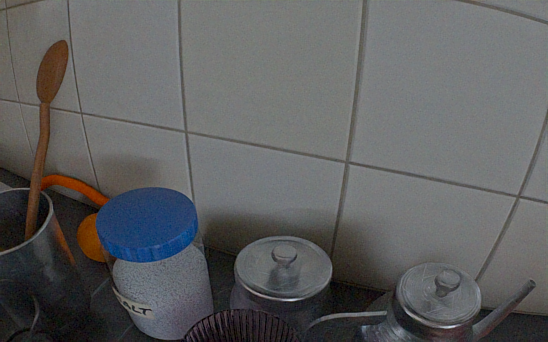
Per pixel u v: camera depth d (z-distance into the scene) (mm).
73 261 305
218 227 394
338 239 345
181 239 251
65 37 343
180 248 252
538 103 218
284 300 252
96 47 335
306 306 265
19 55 388
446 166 271
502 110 233
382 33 241
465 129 251
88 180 447
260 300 257
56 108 406
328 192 322
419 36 232
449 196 282
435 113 255
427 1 217
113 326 304
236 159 340
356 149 293
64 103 393
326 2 243
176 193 293
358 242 338
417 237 312
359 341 236
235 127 323
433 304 203
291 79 283
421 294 211
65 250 287
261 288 260
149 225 256
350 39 251
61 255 276
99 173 429
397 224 313
